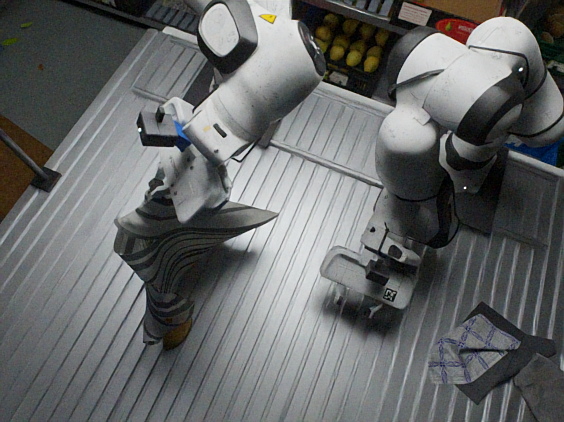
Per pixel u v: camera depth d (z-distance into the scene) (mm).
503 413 945
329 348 978
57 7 2378
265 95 502
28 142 1507
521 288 1059
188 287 1019
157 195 625
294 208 1119
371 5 1656
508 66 602
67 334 961
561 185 1189
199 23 526
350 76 1946
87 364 938
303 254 1068
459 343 962
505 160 1182
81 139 1173
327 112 1266
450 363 974
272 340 979
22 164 1470
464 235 1111
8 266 1018
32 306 983
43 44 2263
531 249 1117
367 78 1925
